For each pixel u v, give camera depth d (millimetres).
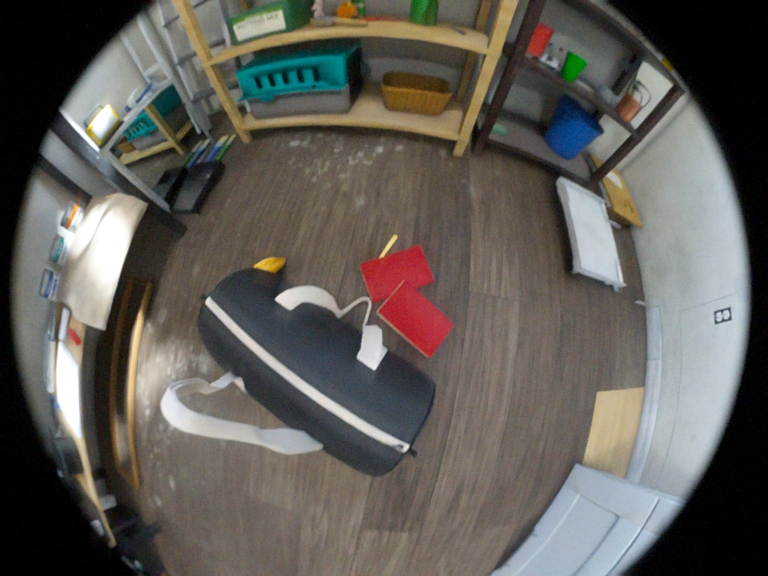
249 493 447
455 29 374
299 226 665
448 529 427
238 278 392
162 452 448
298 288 417
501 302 611
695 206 267
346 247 647
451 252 648
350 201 690
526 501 440
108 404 460
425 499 463
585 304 613
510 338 584
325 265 633
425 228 668
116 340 517
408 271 599
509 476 473
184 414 104
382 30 332
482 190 716
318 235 657
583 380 544
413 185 711
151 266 631
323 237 655
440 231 666
